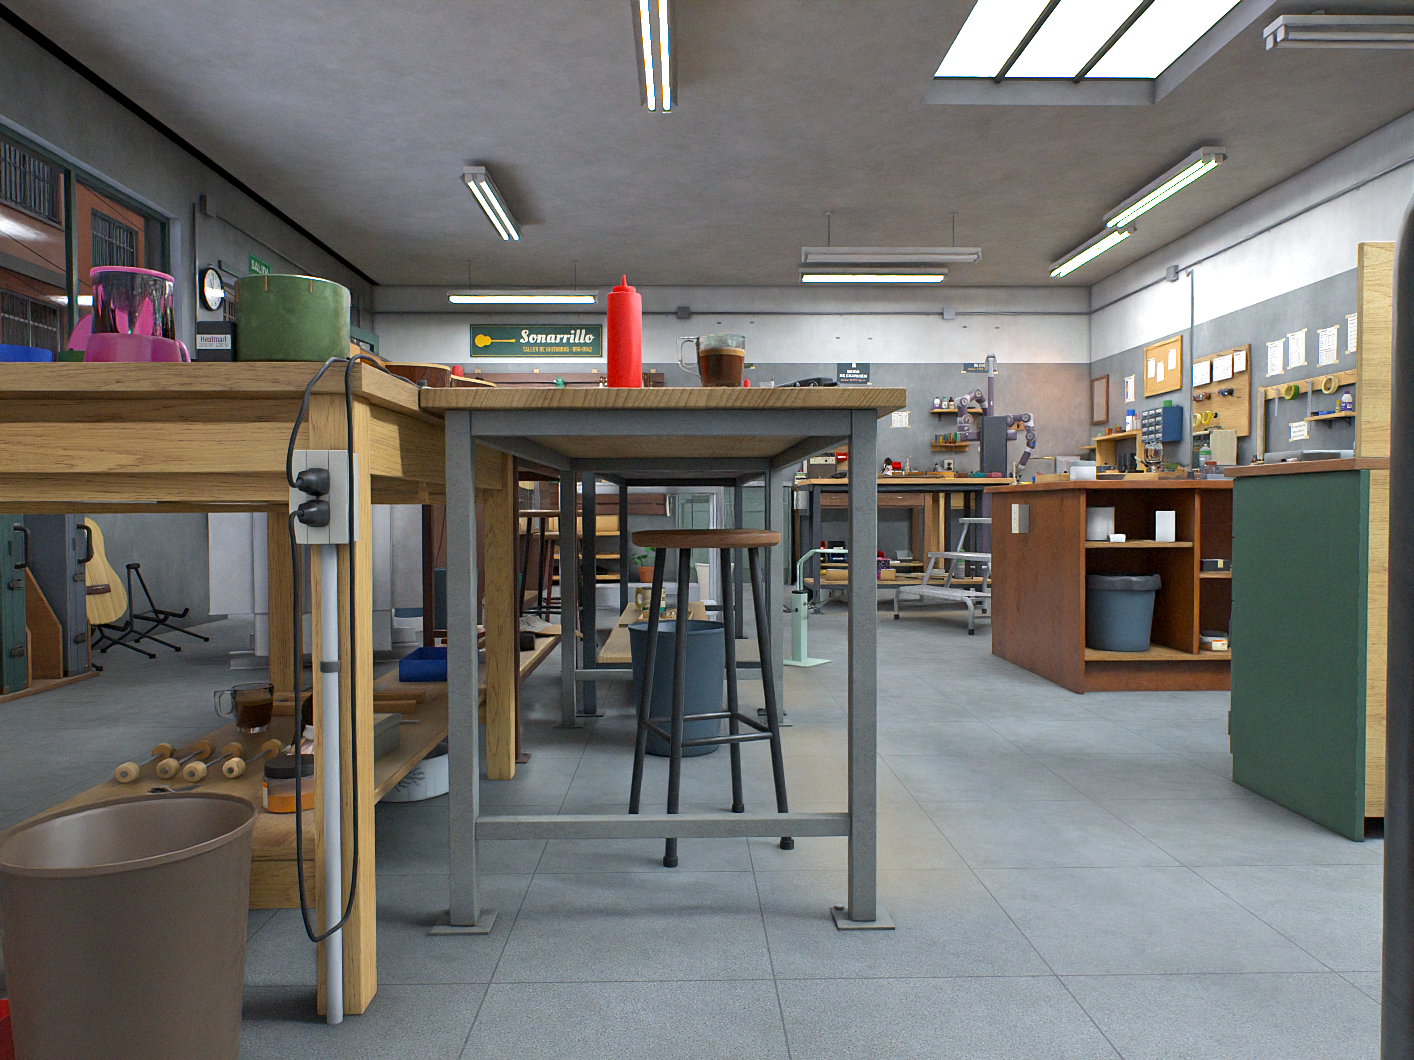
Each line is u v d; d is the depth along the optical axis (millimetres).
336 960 1223
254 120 4949
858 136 5189
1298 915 1540
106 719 3018
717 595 5006
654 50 4048
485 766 2450
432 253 7526
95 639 4524
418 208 6402
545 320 8632
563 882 1686
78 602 3723
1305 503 2020
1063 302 8724
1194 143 5305
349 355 1302
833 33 4064
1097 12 4166
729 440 2169
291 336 1223
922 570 8372
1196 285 6932
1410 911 476
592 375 8617
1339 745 1918
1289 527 2073
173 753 1684
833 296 8680
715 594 5359
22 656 3406
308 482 1138
